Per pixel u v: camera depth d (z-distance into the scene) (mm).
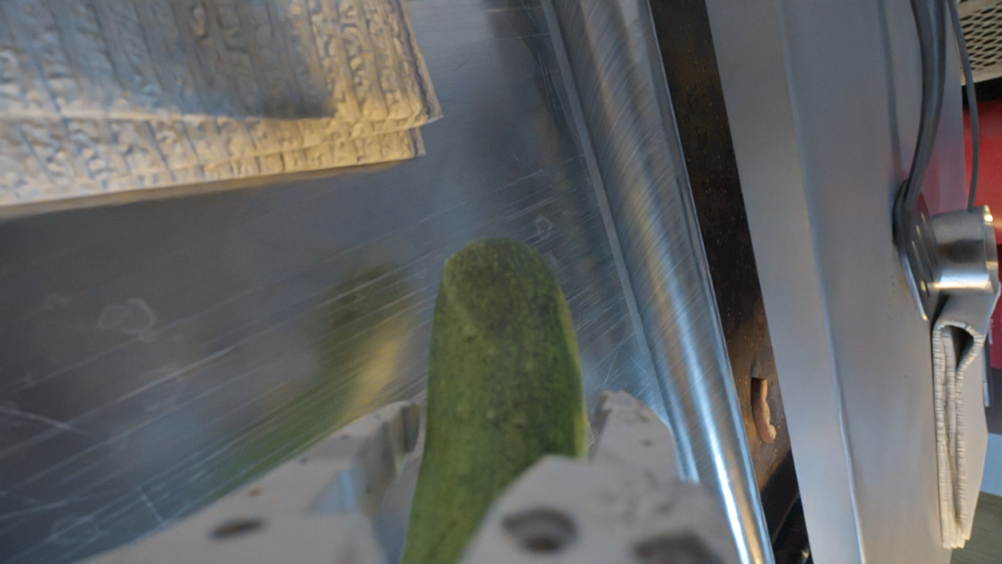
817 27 205
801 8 192
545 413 91
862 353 254
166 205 115
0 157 88
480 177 177
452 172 169
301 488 65
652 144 188
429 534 85
